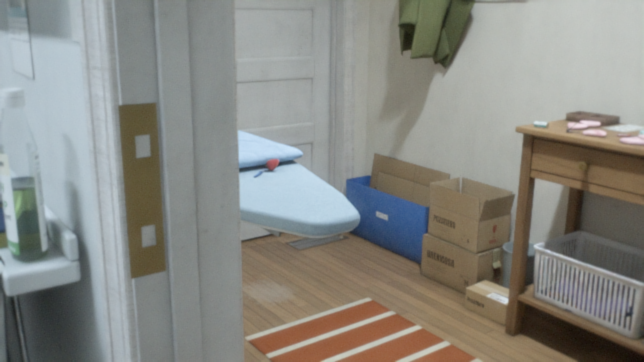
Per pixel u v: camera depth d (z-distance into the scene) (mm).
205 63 686
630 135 2025
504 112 2748
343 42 3320
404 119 3272
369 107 3487
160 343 727
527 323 2486
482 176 2900
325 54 3393
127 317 704
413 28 2823
